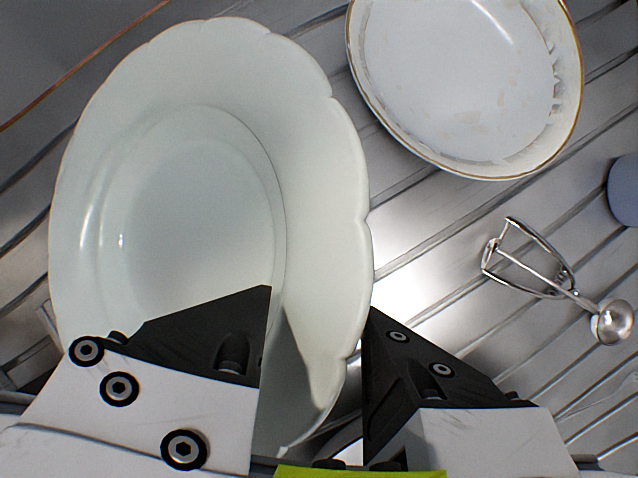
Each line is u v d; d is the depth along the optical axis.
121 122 0.188
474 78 0.313
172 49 0.160
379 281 0.341
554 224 0.353
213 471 0.050
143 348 0.071
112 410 0.053
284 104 0.130
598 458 0.384
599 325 0.354
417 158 0.330
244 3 0.312
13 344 0.338
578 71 0.259
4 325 0.335
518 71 0.307
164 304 0.197
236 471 0.051
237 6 0.311
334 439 0.296
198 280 0.186
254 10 0.308
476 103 0.315
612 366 0.366
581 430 0.381
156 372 0.063
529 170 0.266
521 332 0.353
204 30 0.148
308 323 0.121
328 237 0.118
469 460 0.062
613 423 0.377
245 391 0.066
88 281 0.203
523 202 0.337
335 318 0.114
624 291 0.354
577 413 0.362
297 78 0.125
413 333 0.119
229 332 0.090
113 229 0.214
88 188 0.201
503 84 0.313
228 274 0.178
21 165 0.316
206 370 0.071
